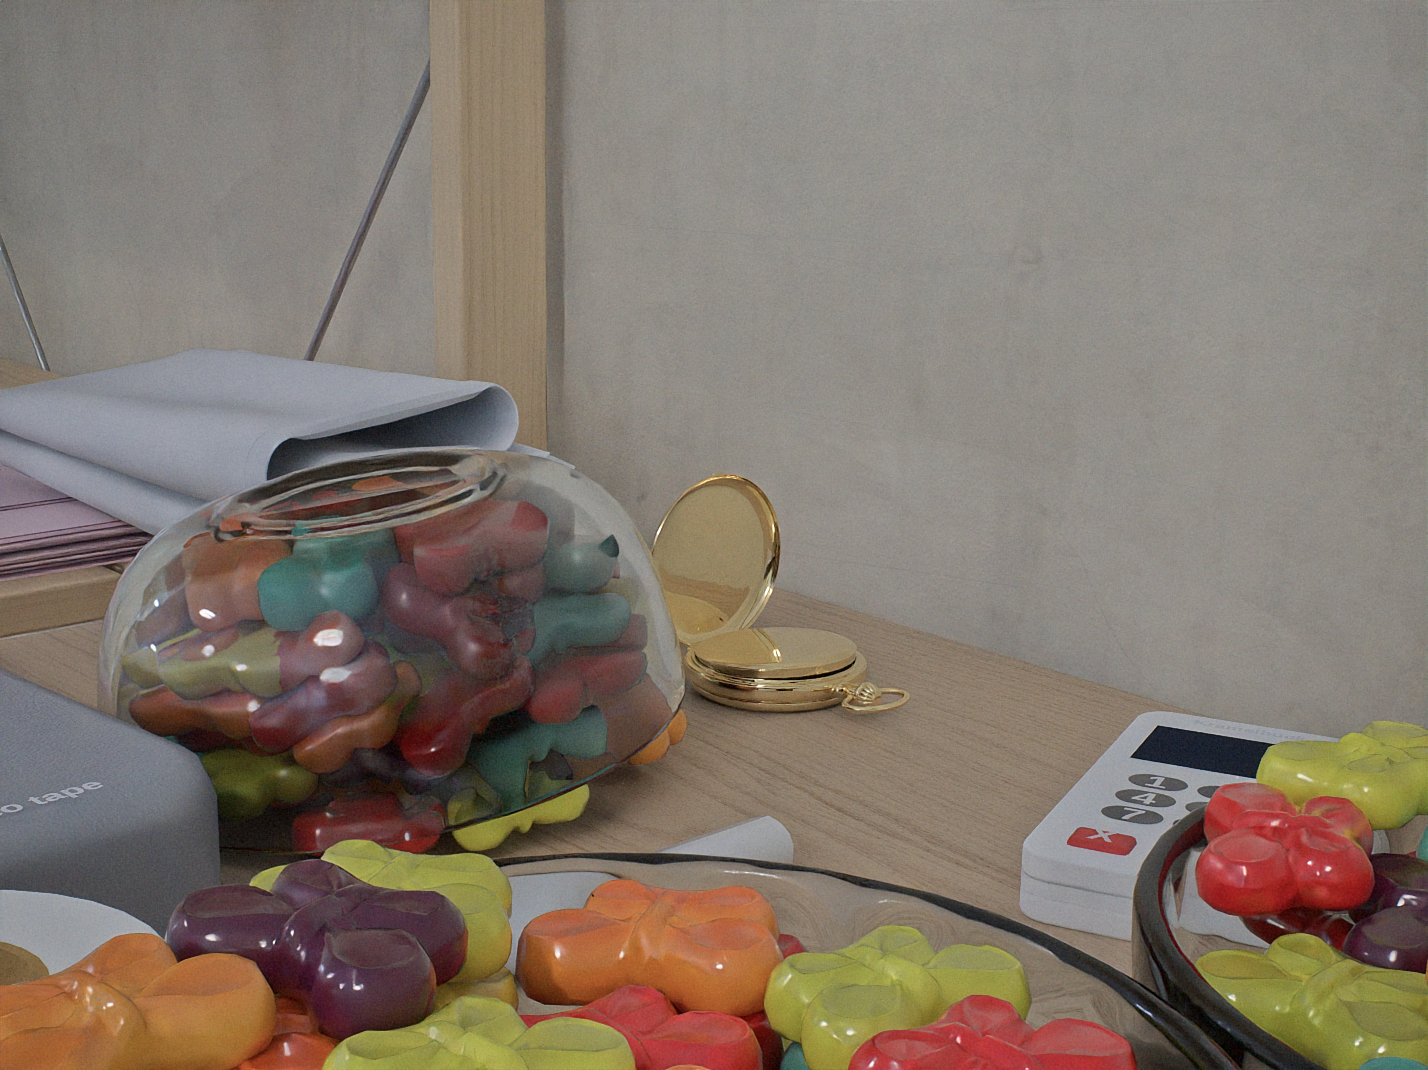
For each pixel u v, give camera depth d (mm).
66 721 427
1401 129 517
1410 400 526
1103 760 483
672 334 752
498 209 759
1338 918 305
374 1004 221
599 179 772
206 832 404
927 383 656
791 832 477
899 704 553
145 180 1067
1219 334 568
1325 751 317
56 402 711
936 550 664
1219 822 304
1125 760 484
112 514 711
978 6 617
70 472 719
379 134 886
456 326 760
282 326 977
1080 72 591
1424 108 511
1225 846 288
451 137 745
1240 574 574
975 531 649
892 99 650
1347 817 296
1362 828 297
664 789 504
